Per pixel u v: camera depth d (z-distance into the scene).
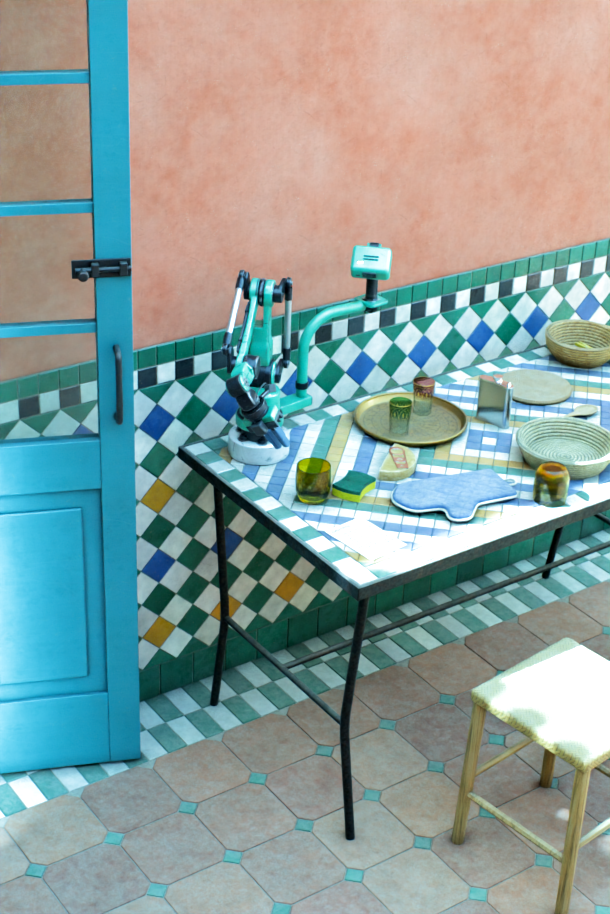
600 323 4.242
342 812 3.678
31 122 3.161
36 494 3.408
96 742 3.755
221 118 3.424
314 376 3.896
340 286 3.830
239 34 3.360
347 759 3.516
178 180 3.426
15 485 3.373
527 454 3.610
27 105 3.140
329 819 3.654
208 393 3.721
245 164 3.513
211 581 3.986
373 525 3.386
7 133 3.140
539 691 3.396
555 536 4.526
